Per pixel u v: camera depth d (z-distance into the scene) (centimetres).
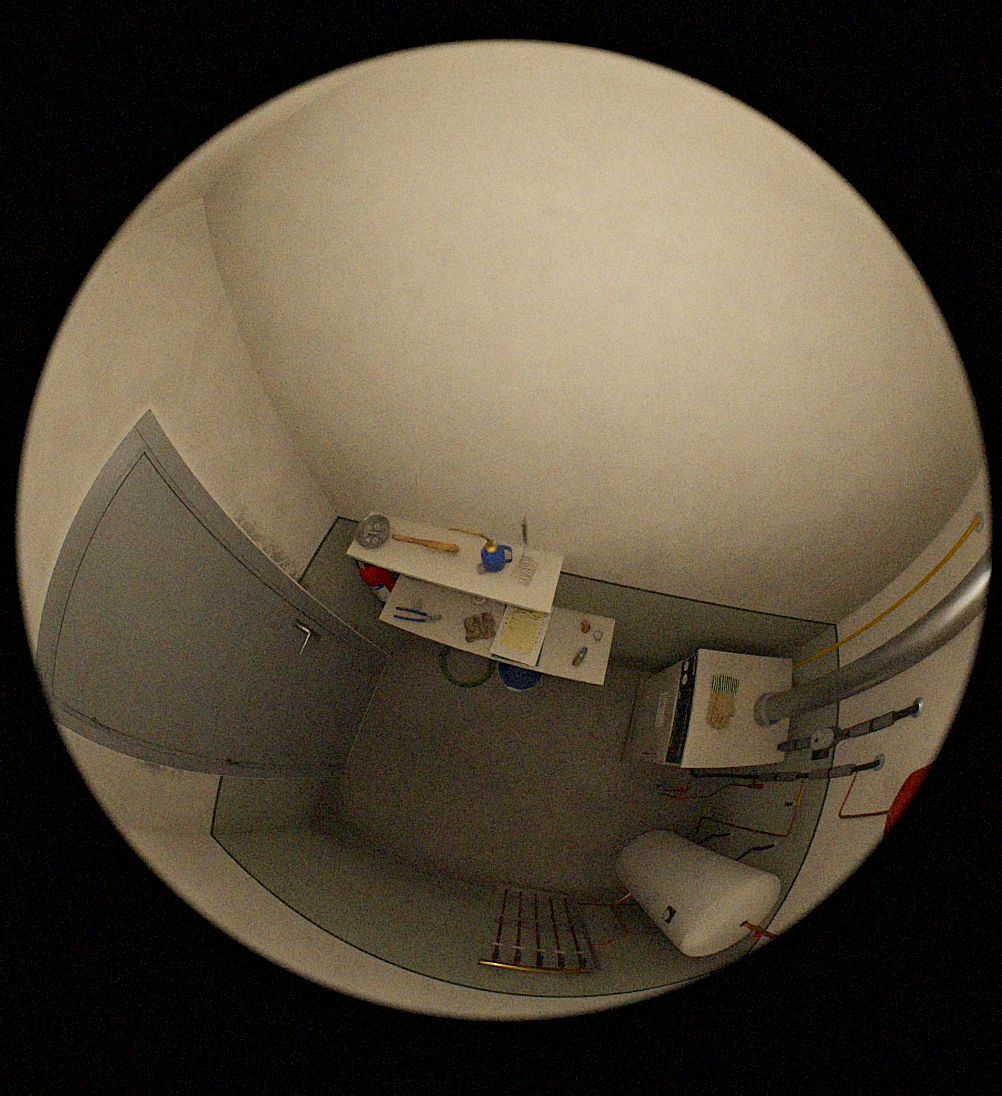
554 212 31.6
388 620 146.4
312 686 135.4
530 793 156.1
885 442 29.6
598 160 20.9
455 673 210.0
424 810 148.9
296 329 61.1
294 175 22.0
